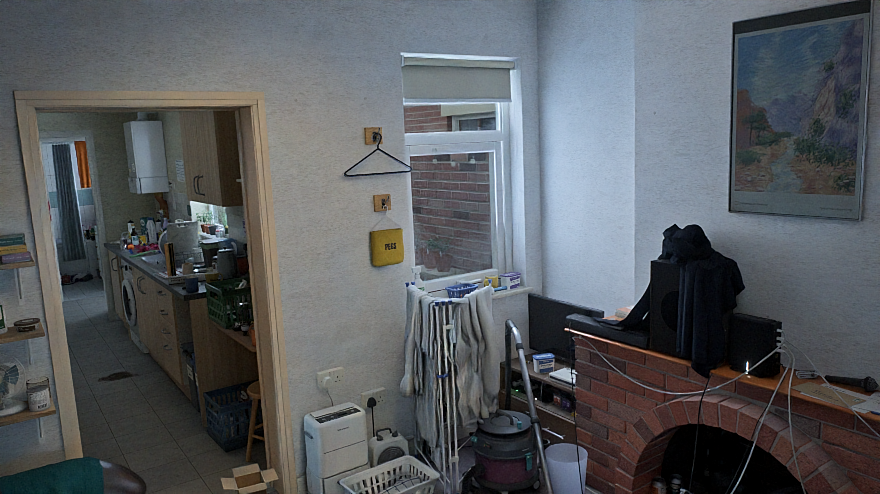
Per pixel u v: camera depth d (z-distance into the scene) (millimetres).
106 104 2797
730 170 2809
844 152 2431
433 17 3679
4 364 2619
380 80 3533
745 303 2850
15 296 2694
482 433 3404
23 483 2432
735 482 3021
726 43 2772
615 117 3700
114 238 7289
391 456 3624
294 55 3250
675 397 2963
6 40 2586
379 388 3727
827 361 2595
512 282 4235
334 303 3519
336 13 3352
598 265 3943
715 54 2819
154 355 5535
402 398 3833
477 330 3435
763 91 2648
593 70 3787
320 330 3489
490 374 3522
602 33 3701
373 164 3563
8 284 2676
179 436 4305
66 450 2845
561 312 4011
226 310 3998
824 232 2543
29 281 2716
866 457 2316
